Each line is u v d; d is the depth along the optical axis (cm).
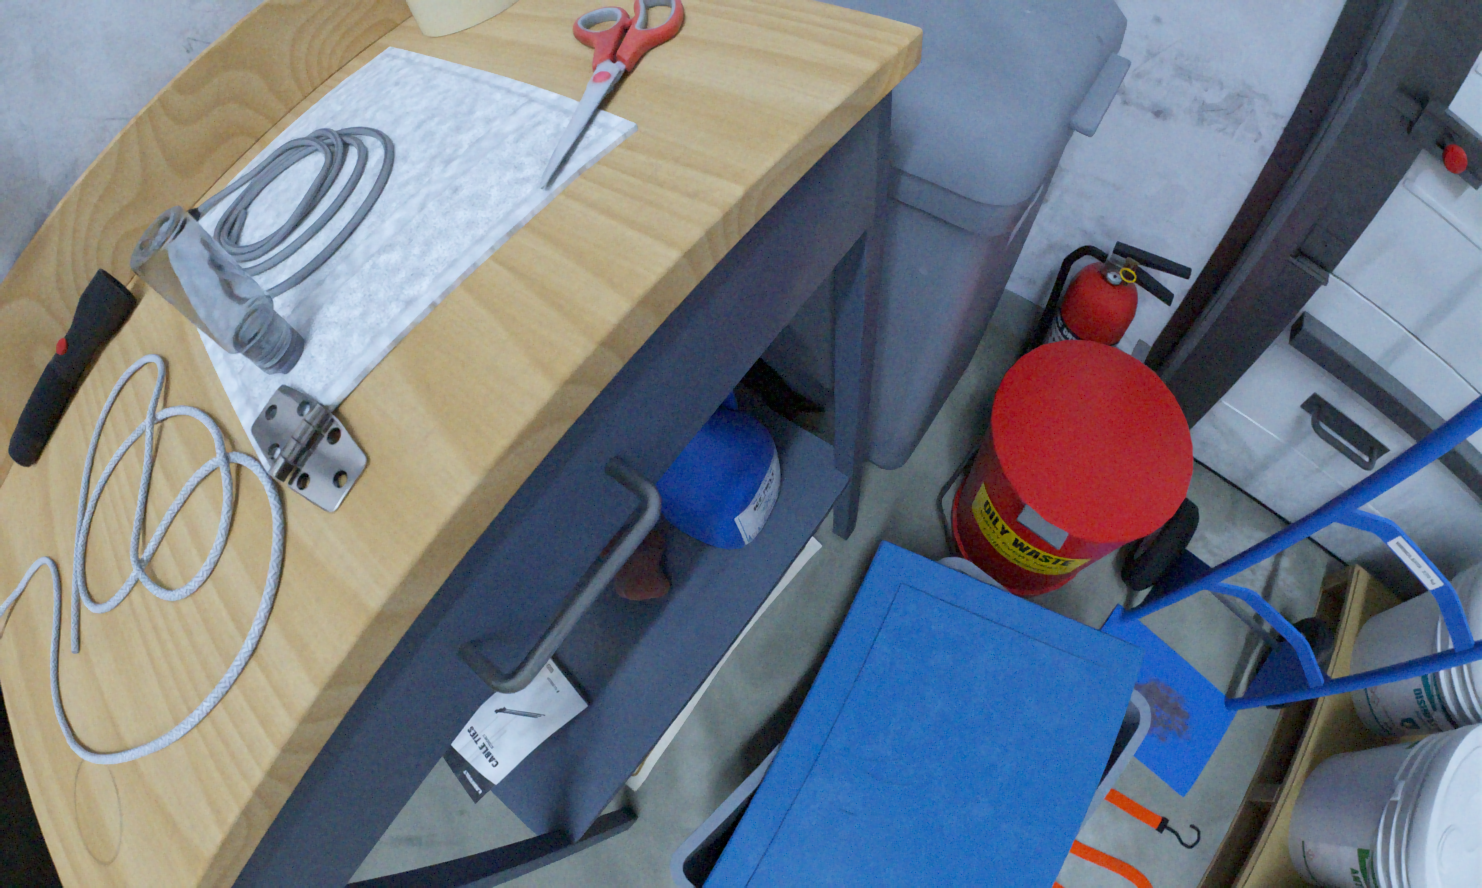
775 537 89.0
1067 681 73.4
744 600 85.6
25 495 27.7
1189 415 106.6
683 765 105.3
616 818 93.7
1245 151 65.5
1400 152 43.1
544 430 24.7
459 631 27.4
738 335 36.0
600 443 29.9
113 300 30.8
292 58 38.3
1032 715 72.3
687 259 26.8
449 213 29.0
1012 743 71.2
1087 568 110.8
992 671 75.6
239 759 18.6
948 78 47.6
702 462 69.0
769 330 39.2
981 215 51.0
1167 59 63.7
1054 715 71.8
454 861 49.6
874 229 47.3
